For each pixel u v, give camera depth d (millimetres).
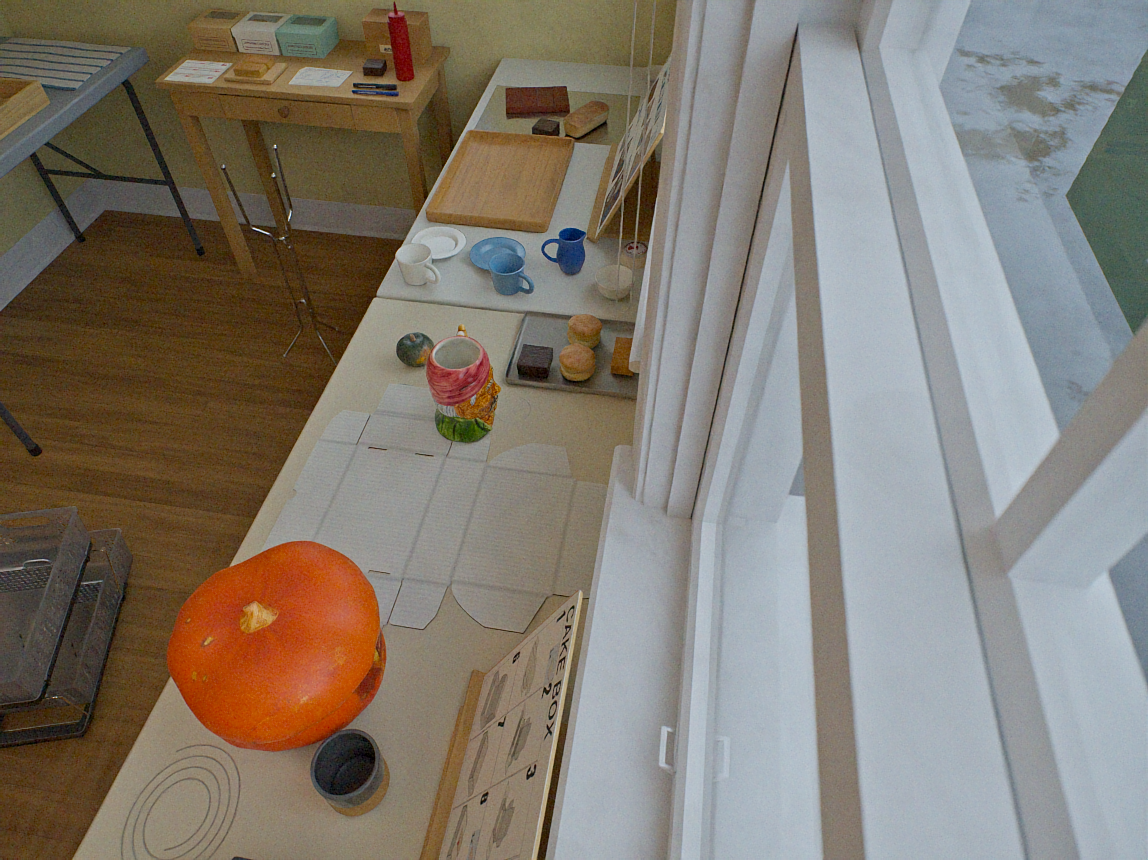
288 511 1213
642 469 864
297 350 2555
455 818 871
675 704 747
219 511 2116
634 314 1541
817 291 310
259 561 939
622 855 659
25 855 1547
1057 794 175
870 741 187
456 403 1232
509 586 1123
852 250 323
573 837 668
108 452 2258
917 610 211
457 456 1289
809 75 436
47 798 1619
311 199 2937
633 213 1764
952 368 270
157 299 2736
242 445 2276
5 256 2702
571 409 1366
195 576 1978
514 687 867
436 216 1742
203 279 2813
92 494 2155
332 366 2504
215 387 2439
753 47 493
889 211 343
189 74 2255
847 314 295
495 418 1351
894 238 329
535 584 1125
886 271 313
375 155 2744
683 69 527
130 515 2107
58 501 2139
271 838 902
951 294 295
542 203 1799
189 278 2817
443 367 1197
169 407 2380
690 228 615
